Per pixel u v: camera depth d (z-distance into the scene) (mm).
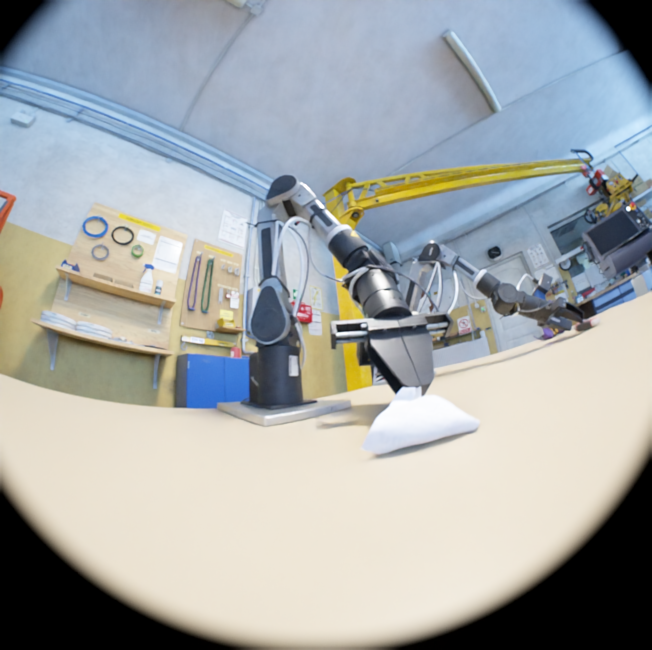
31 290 676
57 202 918
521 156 2316
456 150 2440
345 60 1508
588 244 921
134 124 1586
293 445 138
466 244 3579
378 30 1206
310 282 2750
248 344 1845
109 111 1356
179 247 1672
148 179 1615
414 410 119
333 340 234
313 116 2084
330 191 2858
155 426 145
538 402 91
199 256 1738
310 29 1217
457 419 103
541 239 2496
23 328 571
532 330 2406
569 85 1001
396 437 103
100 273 1114
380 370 206
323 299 2806
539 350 318
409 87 1730
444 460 75
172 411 228
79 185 1084
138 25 773
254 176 2717
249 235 2272
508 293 413
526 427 69
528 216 2721
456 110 1896
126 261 1293
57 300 816
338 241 371
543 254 2440
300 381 306
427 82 1645
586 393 59
